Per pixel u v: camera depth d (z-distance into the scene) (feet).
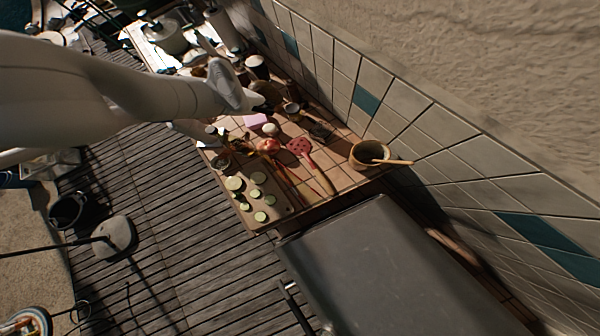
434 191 1.809
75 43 10.822
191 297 4.878
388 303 1.488
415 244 1.581
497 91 0.835
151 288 5.175
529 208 1.044
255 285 4.667
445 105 1.010
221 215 5.462
